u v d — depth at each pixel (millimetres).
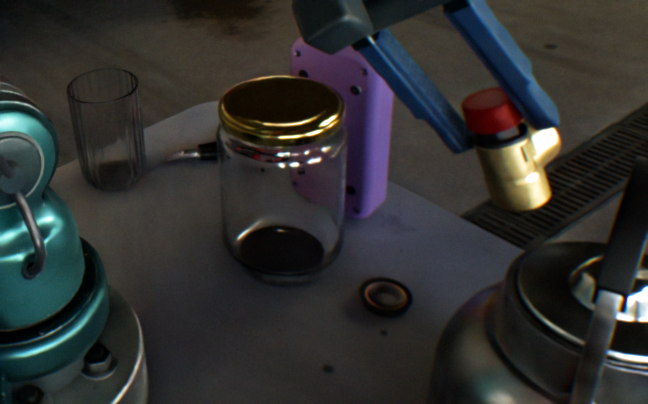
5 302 407
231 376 492
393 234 582
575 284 341
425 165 1810
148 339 531
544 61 2129
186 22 2775
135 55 2605
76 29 2890
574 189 1655
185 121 778
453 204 1673
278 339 512
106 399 437
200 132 755
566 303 338
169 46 2622
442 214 592
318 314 525
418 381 465
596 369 305
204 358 508
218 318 537
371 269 554
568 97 1957
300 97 516
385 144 567
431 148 1865
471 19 383
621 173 1673
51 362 418
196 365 504
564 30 2262
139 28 2799
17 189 373
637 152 1726
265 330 521
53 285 414
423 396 456
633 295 323
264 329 521
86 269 456
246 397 476
